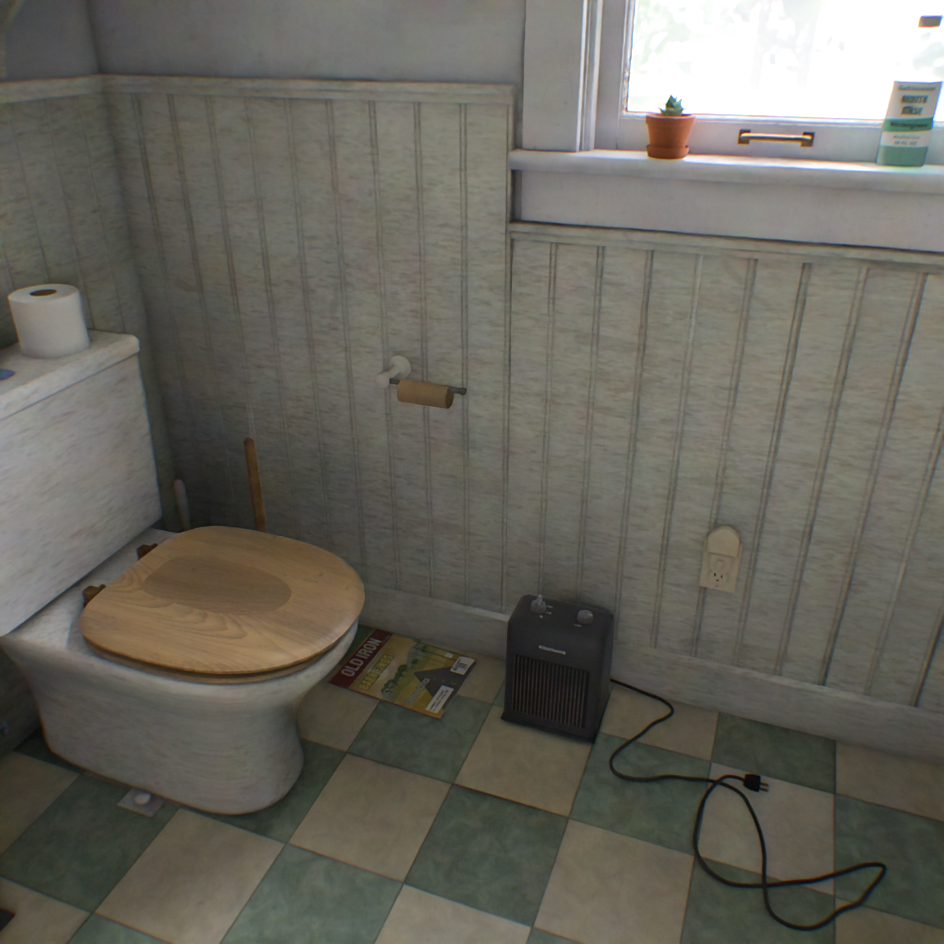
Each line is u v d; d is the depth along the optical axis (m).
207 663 1.310
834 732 1.743
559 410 1.646
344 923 1.402
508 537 1.822
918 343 1.368
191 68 1.611
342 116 1.537
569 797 1.624
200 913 1.418
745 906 1.426
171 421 2.016
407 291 1.647
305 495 1.971
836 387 1.444
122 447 1.595
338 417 1.839
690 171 1.341
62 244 1.651
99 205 1.725
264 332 1.808
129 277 1.833
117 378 1.549
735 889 1.453
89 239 1.712
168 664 1.317
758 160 1.340
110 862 1.504
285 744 1.590
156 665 1.340
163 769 1.591
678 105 1.341
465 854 1.516
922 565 1.529
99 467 1.548
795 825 1.567
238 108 1.601
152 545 1.614
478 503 1.810
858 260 1.337
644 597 1.768
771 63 1.326
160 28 1.597
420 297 1.646
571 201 1.454
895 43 1.259
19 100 1.505
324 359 1.785
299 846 1.531
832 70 1.302
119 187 1.764
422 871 1.486
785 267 1.388
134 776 1.630
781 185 1.330
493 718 1.806
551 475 1.716
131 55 1.643
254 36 1.540
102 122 1.695
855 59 1.285
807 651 1.689
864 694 1.687
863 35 1.269
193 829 1.564
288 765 1.617
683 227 1.409
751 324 1.447
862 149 1.317
